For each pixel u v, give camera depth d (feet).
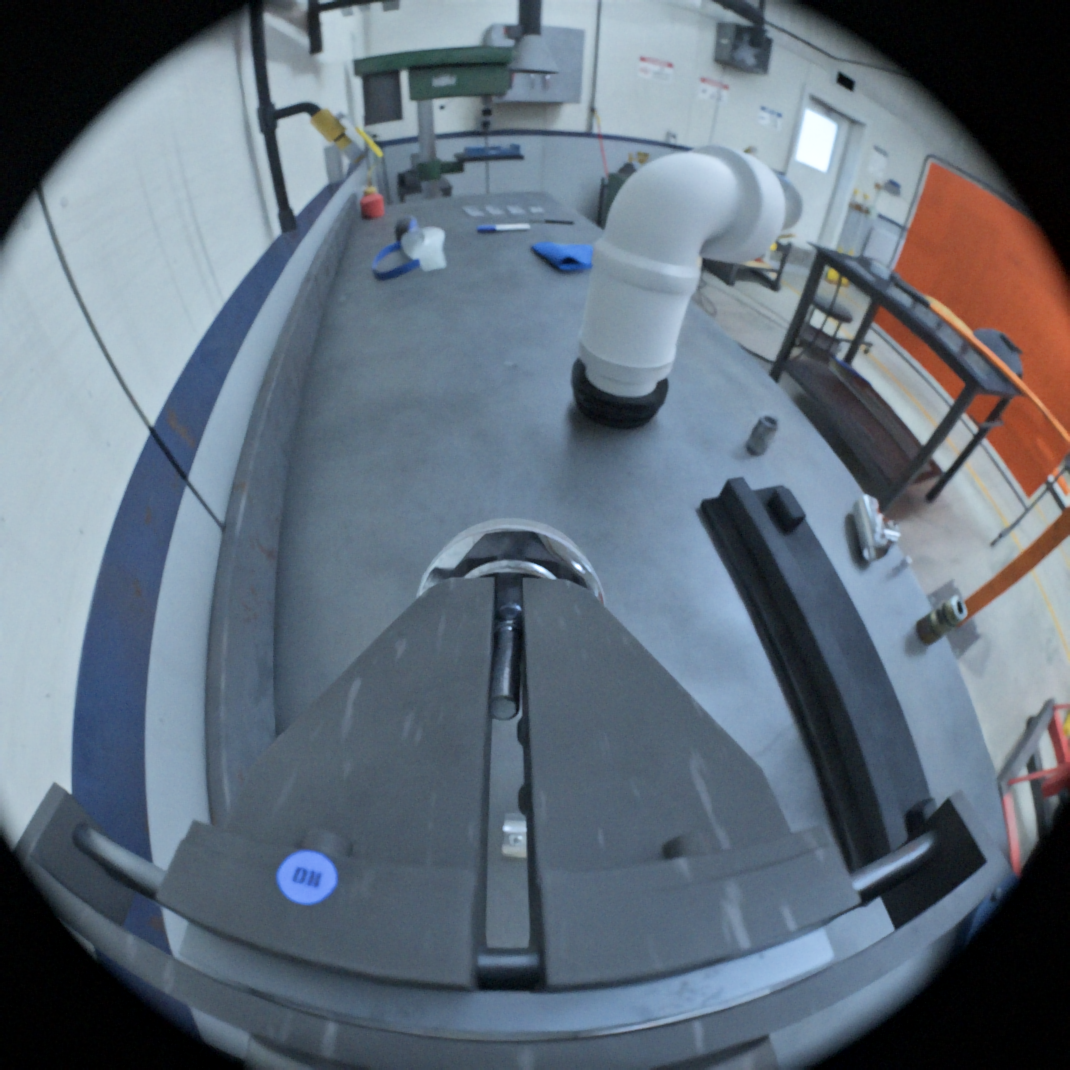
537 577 0.356
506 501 1.426
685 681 1.091
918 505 5.495
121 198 0.460
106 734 0.445
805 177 8.927
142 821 0.443
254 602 1.043
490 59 3.238
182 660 0.754
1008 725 3.174
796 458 1.600
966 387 3.079
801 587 1.105
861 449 5.182
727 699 1.057
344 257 2.869
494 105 6.549
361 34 3.897
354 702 0.209
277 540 1.292
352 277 2.577
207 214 0.896
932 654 1.084
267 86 0.872
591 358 1.431
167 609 0.741
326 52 1.952
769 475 1.534
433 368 1.859
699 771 0.173
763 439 1.527
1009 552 4.975
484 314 2.166
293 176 1.750
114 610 0.559
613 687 0.228
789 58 4.959
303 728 0.188
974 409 5.252
